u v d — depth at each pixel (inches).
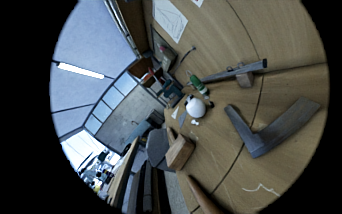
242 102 9.06
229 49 10.78
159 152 21.52
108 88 80.45
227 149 6.12
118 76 87.33
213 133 8.91
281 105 4.82
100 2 16.59
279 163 2.35
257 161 3.57
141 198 16.79
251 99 8.23
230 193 2.87
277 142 3.24
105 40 38.03
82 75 34.65
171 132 14.55
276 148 3.18
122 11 10.55
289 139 2.80
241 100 9.42
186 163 7.70
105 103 79.05
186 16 10.53
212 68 17.36
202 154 7.50
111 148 74.03
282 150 2.76
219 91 15.29
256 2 4.04
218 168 5.15
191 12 9.44
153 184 25.43
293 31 3.31
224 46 10.98
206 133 9.71
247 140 4.98
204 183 4.60
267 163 2.96
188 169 6.83
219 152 6.43
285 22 3.42
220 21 8.22
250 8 4.86
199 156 7.51
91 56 34.61
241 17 6.22
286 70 6.05
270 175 2.24
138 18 15.88
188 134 12.12
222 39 10.25
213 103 13.66
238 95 10.51
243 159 4.43
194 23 10.89
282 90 5.46
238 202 2.04
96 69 46.78
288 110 3.83
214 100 14.31
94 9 16.61
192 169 6.57
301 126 2.51
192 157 7.97
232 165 4.70
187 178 5.45
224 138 7.32
